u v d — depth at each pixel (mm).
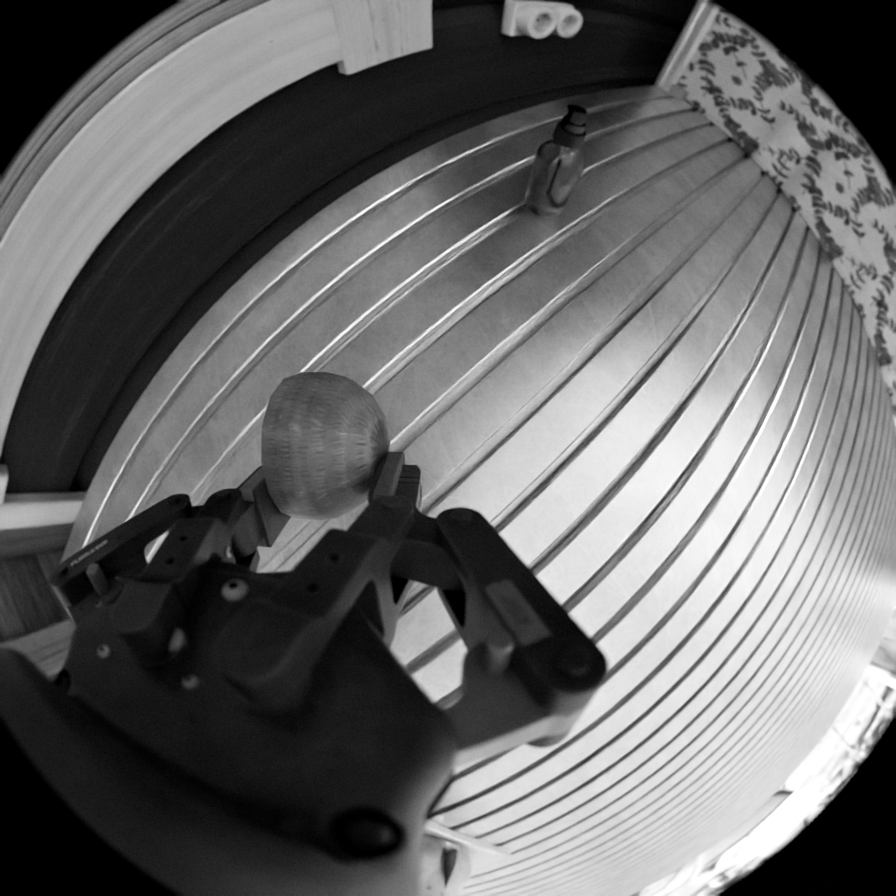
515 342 269
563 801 232
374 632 57
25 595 497
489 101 351
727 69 145
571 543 249
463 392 266
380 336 256
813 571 247
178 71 76
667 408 255
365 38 150
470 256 261
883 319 209
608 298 260
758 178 294
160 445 251
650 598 247
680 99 285
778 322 264
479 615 66
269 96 175
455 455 252
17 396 151
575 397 255
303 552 247
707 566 255
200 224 261
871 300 223
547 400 256
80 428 292
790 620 244
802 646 242
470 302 268
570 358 256
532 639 52
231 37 76
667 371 257
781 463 254
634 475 252
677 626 245
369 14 118
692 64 194
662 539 249
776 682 240
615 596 247
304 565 62
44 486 260
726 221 270
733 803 218
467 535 82
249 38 88
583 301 259
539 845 225
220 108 145
